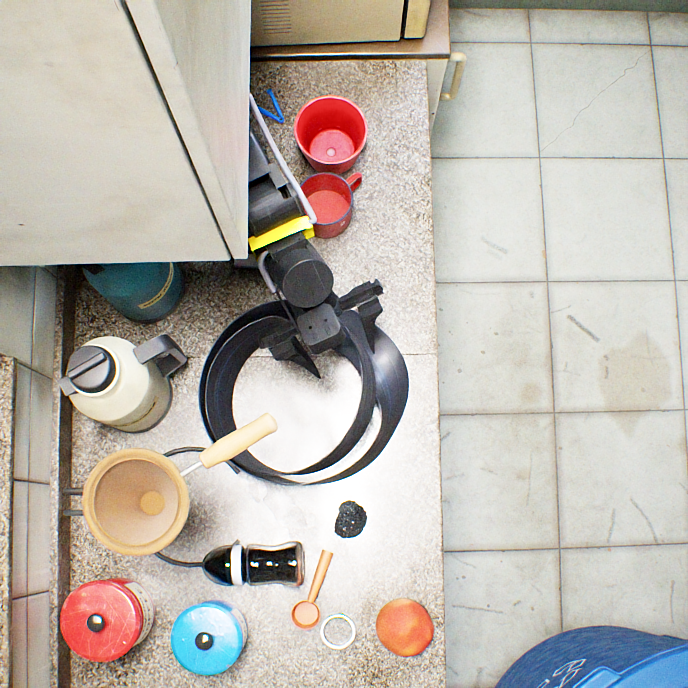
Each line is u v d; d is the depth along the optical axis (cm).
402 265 150.5
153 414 138.9
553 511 230.4
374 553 142.9
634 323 238.3
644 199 244.0
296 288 115.1
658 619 225.7
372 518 143.8
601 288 239.9
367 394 133.9
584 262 241.1
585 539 229.2
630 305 239.1
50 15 46.2
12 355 122.8
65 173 68.4
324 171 149.8
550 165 245.6
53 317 141.4
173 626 130.6
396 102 155.2
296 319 127.3
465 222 243.0
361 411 132.5
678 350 237.1
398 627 133.8
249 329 143.2
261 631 140.9
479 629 225.6
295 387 147.2
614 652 176.8
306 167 153.3
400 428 146.1
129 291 130.3
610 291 239.8
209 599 141.8
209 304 149.5
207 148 65.1
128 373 125.0
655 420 234.1
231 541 143.2
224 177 74.5
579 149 246.3
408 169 153.2
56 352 141.2
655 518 229.9
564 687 171.9
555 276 240.5
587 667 174.6
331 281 116.1
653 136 247.0
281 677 139.7
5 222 79.2
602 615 226.0
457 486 231.6
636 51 251.3
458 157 246.0
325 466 136.3
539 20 252.8
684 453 232.6
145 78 53.8
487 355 237.1
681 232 242.4
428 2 146.9
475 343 237.6
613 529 229.6
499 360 236.9
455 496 231.2
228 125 77.4
